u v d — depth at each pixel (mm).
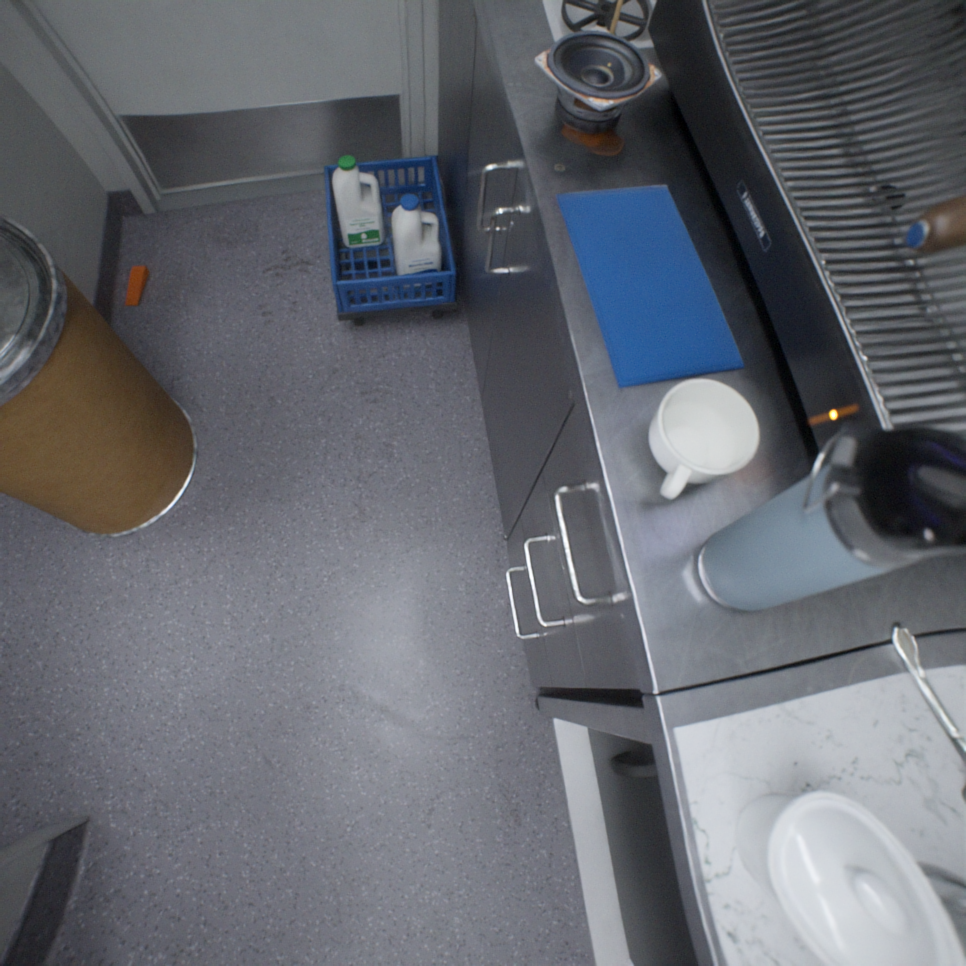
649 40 847
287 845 1214
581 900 1210
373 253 1568
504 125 821
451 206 1542
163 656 1328
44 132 1415
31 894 1091
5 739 1249
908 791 485
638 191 685
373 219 1464
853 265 549
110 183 1618
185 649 1337
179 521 1435
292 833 1224
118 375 1100
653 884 821
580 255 648
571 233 657
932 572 554
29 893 1090
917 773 491
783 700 506
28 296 881
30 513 1416
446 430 1555
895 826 476
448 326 1661
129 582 1378
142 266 1642
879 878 370
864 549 332
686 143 726
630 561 541
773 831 397
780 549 404
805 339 536
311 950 1152
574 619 795
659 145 721
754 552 438
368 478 1499
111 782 1230
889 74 634
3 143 1277
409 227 1330
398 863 1217
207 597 1379
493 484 1513
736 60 604
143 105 1490
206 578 1394
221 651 1341
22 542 1391
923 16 618
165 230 1724
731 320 636
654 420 536
